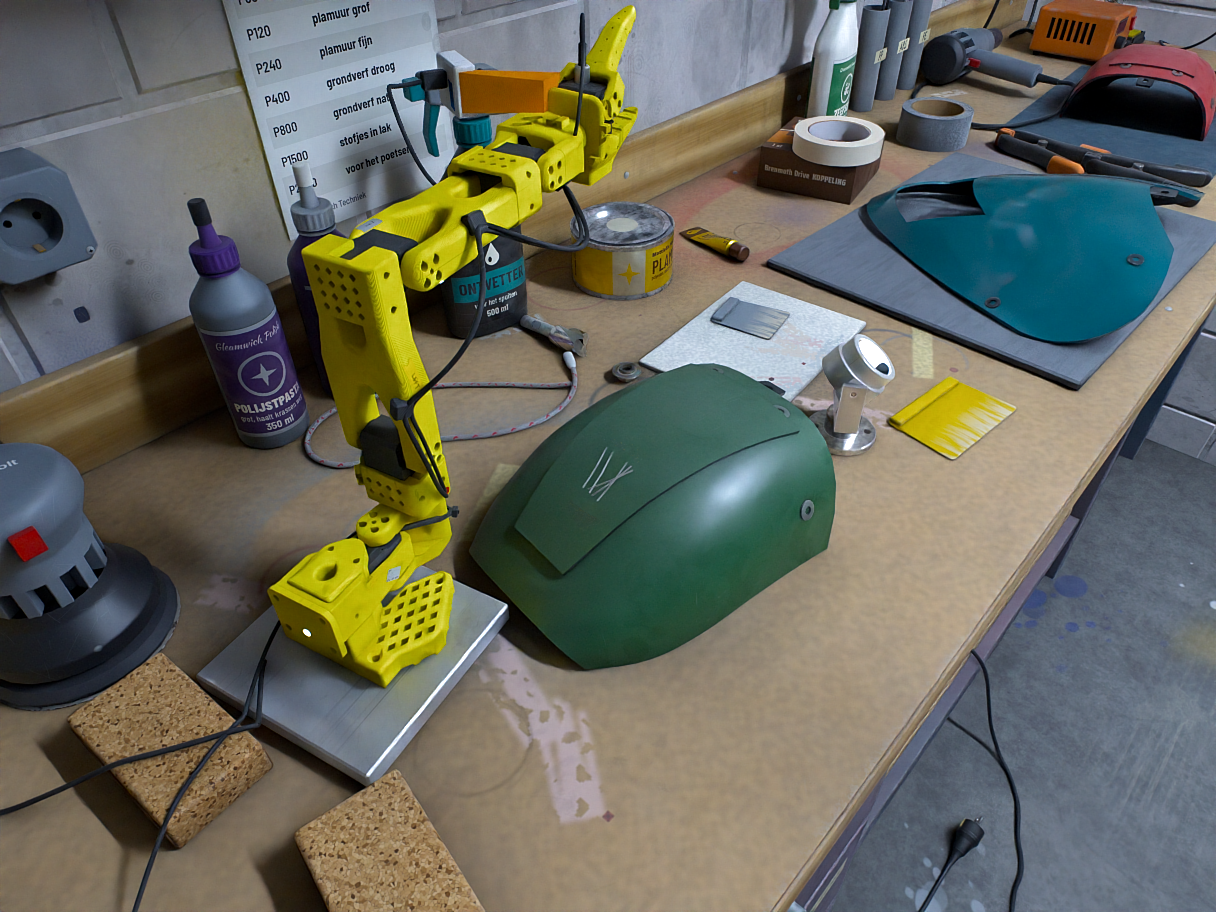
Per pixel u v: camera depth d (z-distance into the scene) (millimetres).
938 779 1438
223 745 482
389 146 806
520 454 721
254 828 474
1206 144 1239
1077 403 767
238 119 693
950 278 908
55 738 519
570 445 596
